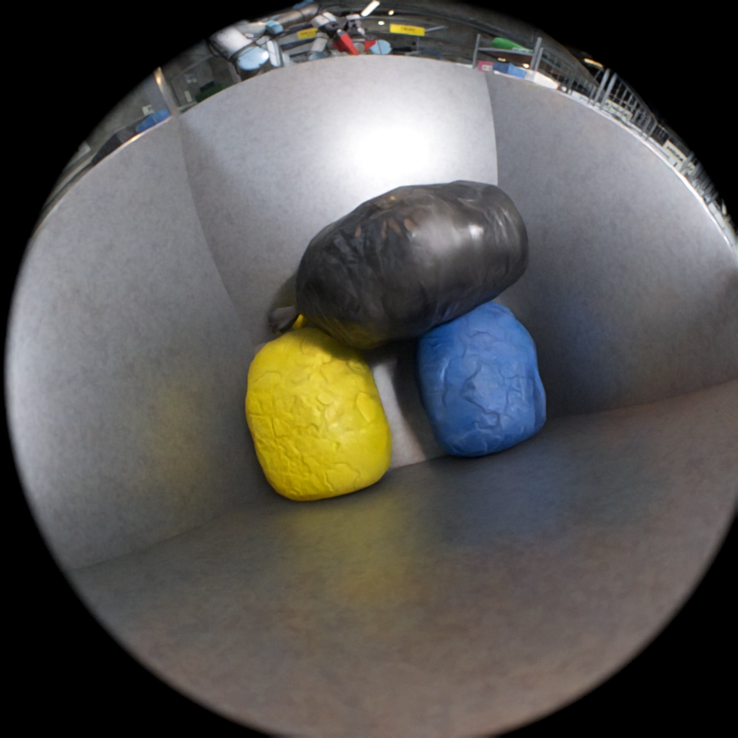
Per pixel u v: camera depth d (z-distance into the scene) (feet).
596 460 0.512
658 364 0.505
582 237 0.804
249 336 1.899
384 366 1.938
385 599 0.291
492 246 0.752
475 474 1.004
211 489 0.912
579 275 0.960
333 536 0.658
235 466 1.236
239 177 0.927
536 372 1.235
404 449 1.764
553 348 1.422
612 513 0.237
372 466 1.144
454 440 1.276
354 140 0.957
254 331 1.879
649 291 0.474
